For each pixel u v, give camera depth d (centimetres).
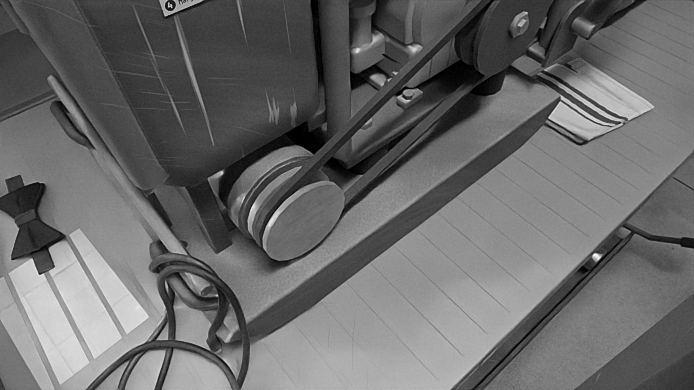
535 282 58.9
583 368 116.4
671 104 77.4
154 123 34.6
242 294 50.4
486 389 113.8
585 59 84.6
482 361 55.2
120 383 51.6
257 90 38.7
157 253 49.1
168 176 39.5
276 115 42.2
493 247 61.9
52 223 65.2
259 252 53.5
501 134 64.6
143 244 63.0
